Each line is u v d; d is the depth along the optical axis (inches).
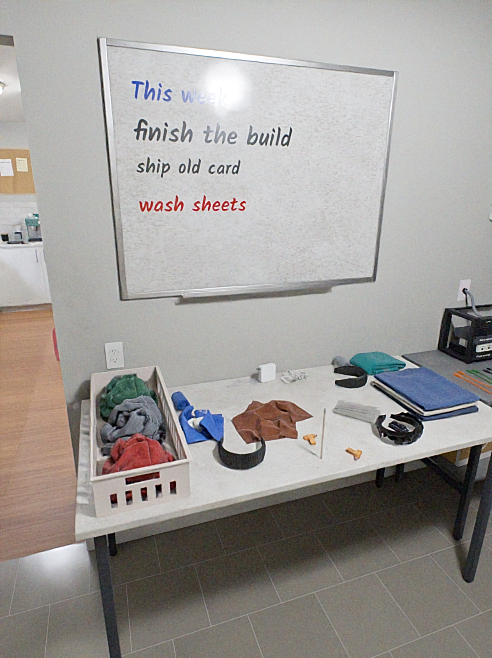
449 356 88.08
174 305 69.47
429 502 91.24
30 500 90.75
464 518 79.70
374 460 54.26
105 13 54.46
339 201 73.13
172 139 61.26
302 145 67.93
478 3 70.92
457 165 79.40
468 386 74.80
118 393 61.41
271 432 59.68
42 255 218.84
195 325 71.78
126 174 60.67
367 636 63.88
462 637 63.86
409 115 73.01
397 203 77.61
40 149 56.65
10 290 218.89
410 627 65.24
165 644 62.50
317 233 73.61
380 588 71.55
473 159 80.18
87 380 68.48
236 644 62.59
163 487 45.95
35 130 55.81
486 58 74.56
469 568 71.79
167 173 62.47
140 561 76.27
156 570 74.51
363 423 62.75
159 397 68.28
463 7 70.26
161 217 64.10
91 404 57.19
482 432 60.72
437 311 88.91
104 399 61.19
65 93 55.66
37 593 70.12
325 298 78.73
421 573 74.41
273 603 68.80
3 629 64.40
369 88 68.72
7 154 220.25
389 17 66.70
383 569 75.12
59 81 55.05
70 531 82.73
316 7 62.67
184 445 48.34
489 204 84.77
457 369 81.79
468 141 78.59
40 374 151.07
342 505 90.15
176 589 71.04
